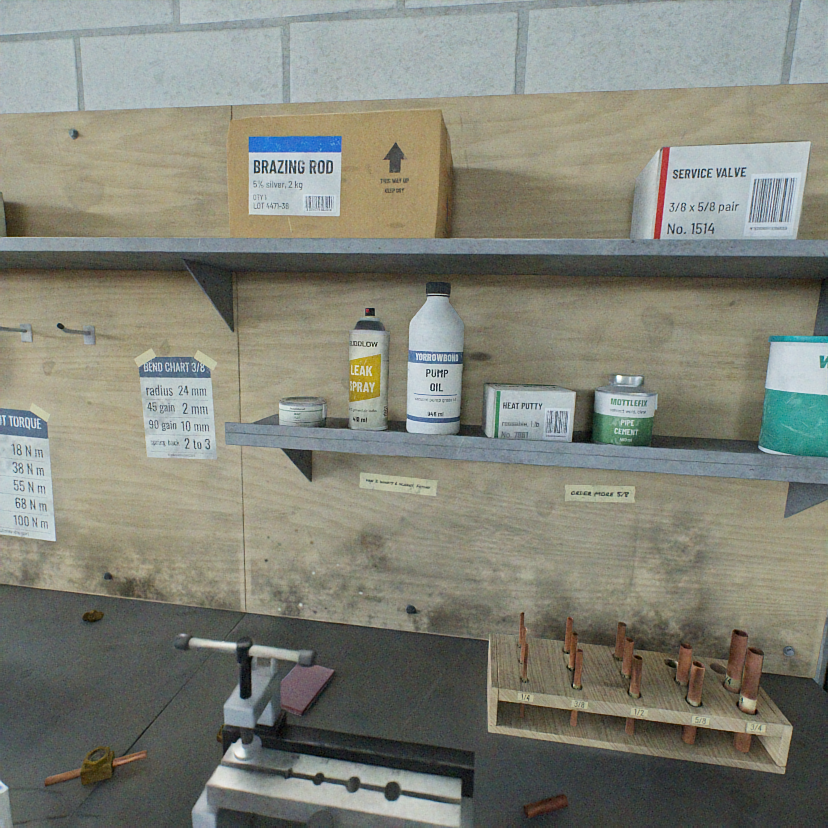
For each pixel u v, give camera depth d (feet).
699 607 2.742
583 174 2.482
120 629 2.972
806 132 2.314
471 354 2.706
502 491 2.803
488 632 2.953
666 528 2.700
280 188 2.093
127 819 1.826
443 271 2.552
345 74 2.642
